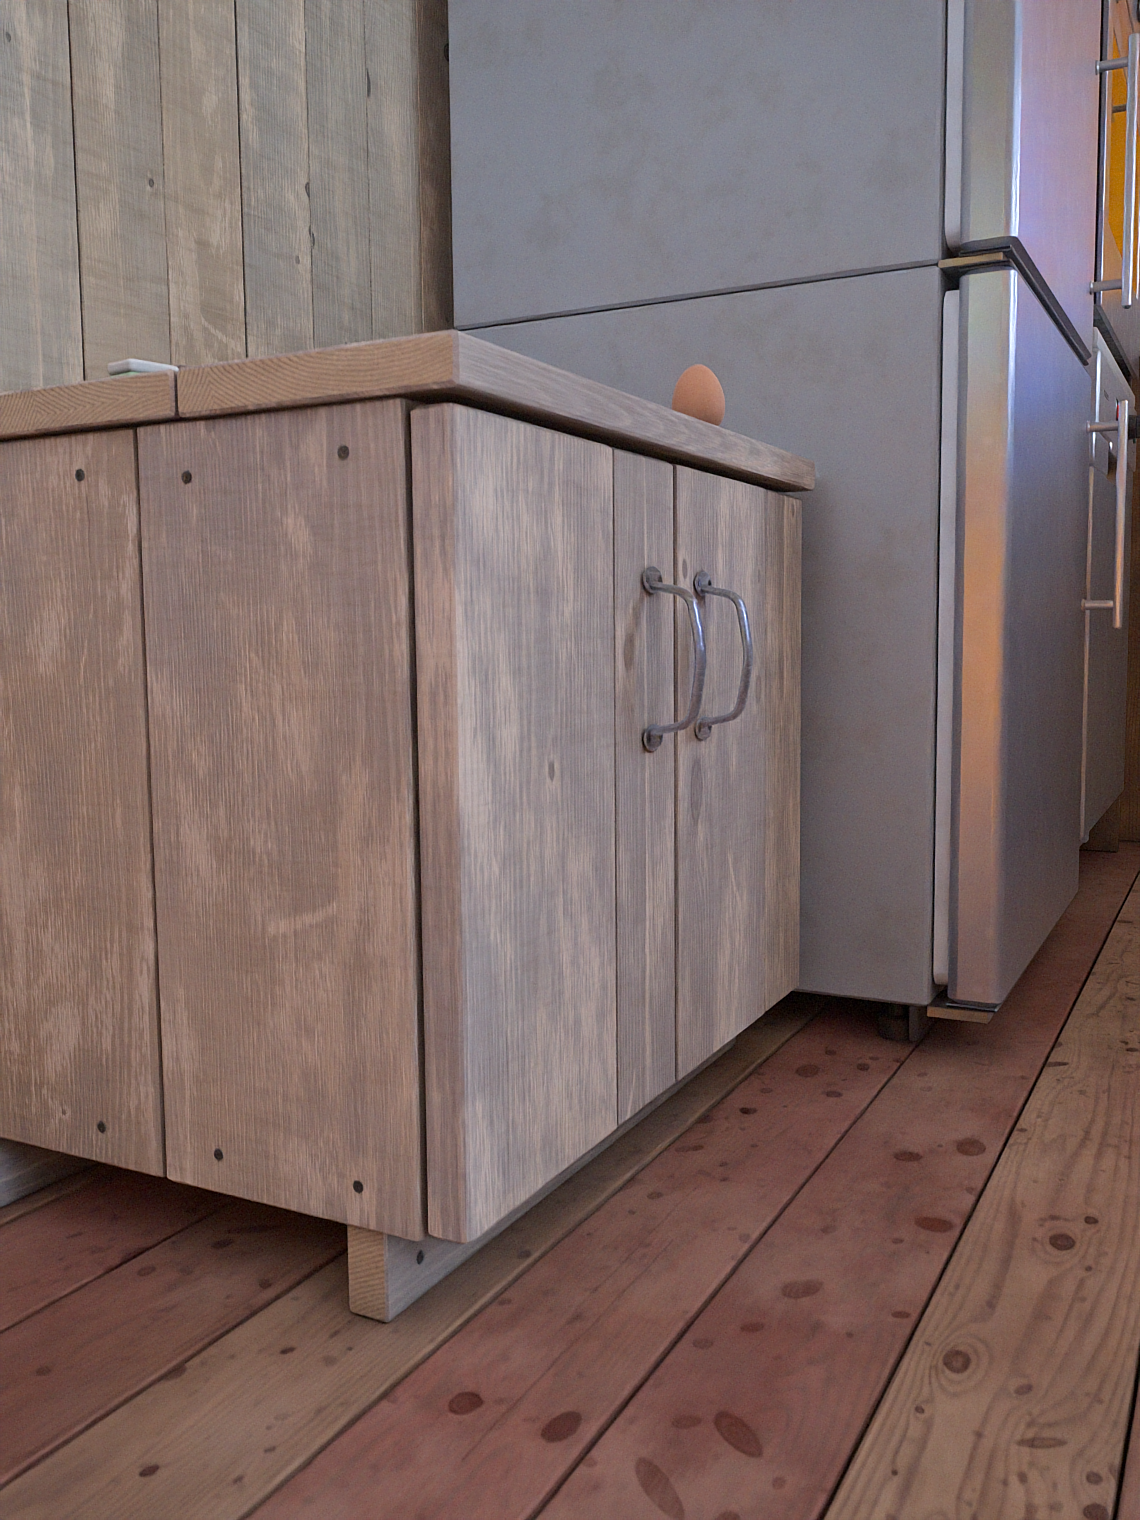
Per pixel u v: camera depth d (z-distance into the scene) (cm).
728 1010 107.7
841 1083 116.7
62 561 82.4
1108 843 234.2
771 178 123.8
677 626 95.8
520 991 76.7
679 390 104.0
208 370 74.6
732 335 127.0
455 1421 67.3
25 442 83.0
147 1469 63.7
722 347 127.5
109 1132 84.9
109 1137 84.9
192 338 113.8
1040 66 122.5
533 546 76.2
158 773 80.1
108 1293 80.8
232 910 78.2
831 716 125.7
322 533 72.7
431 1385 70.6
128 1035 83.3
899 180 118.4
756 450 106.6
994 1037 129.3
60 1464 64.2
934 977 124.5
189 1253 85.9
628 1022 90.4
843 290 121.6
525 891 76.8
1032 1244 85.8
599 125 131.5
